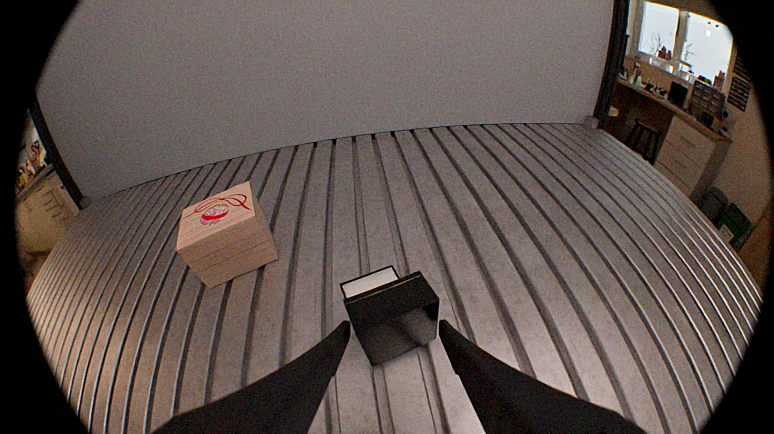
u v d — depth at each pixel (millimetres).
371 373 167
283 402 53
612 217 278
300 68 375
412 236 274
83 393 84
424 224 303
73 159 310
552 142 440
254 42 326
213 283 222
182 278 234
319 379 81
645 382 120
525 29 371
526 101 476
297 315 206
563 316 185
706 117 850
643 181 334
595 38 377
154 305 203
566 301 196
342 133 470
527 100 475
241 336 186
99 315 170
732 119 686
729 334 96
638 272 204
